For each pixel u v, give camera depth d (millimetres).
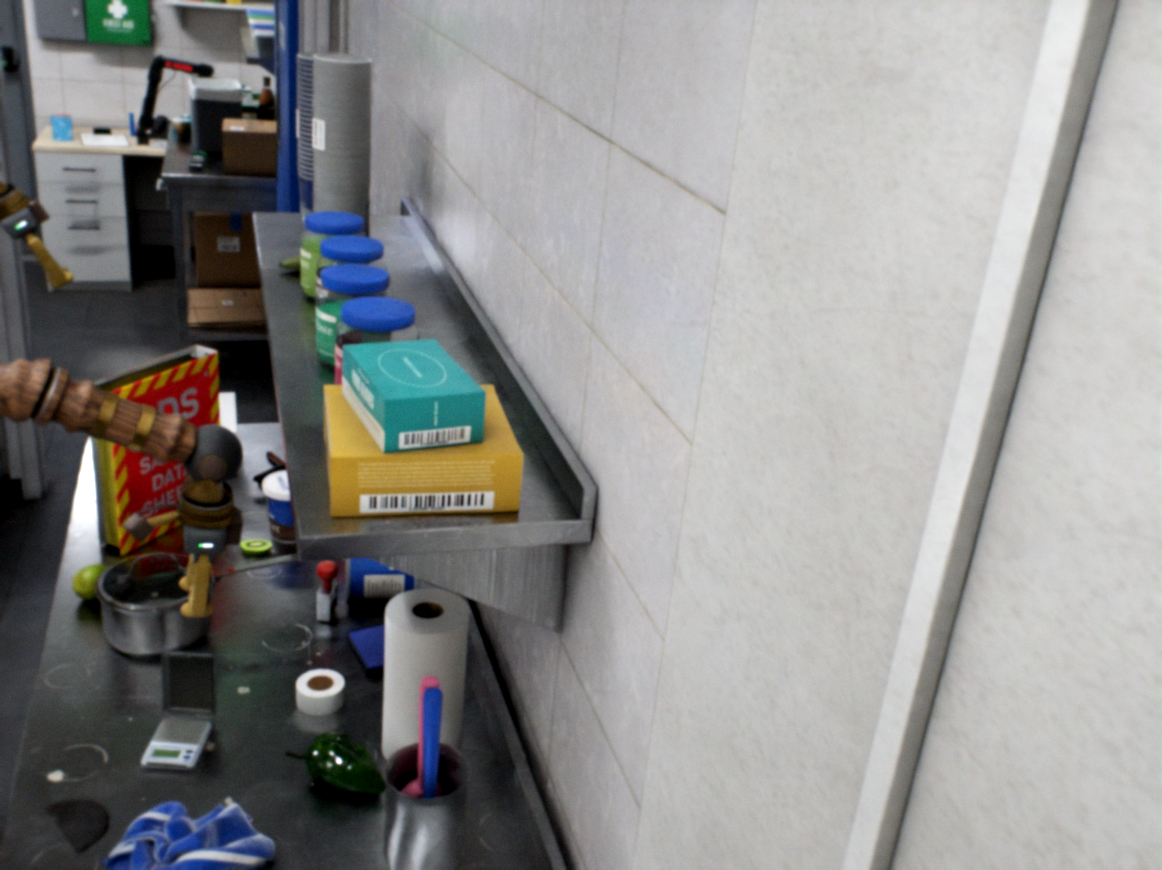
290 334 1679
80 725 1603
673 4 986
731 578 913
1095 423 525
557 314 1361
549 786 1473
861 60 703
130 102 6176
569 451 1304
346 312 1410
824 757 778
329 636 1855
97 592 1743
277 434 2531
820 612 777
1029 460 569
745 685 895
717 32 902
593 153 1210
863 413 715
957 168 616
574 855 1373
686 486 996
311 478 1268
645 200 1067
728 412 908
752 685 883
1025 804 581
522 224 1504
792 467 808
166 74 6171
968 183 607
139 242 6486
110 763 1540
